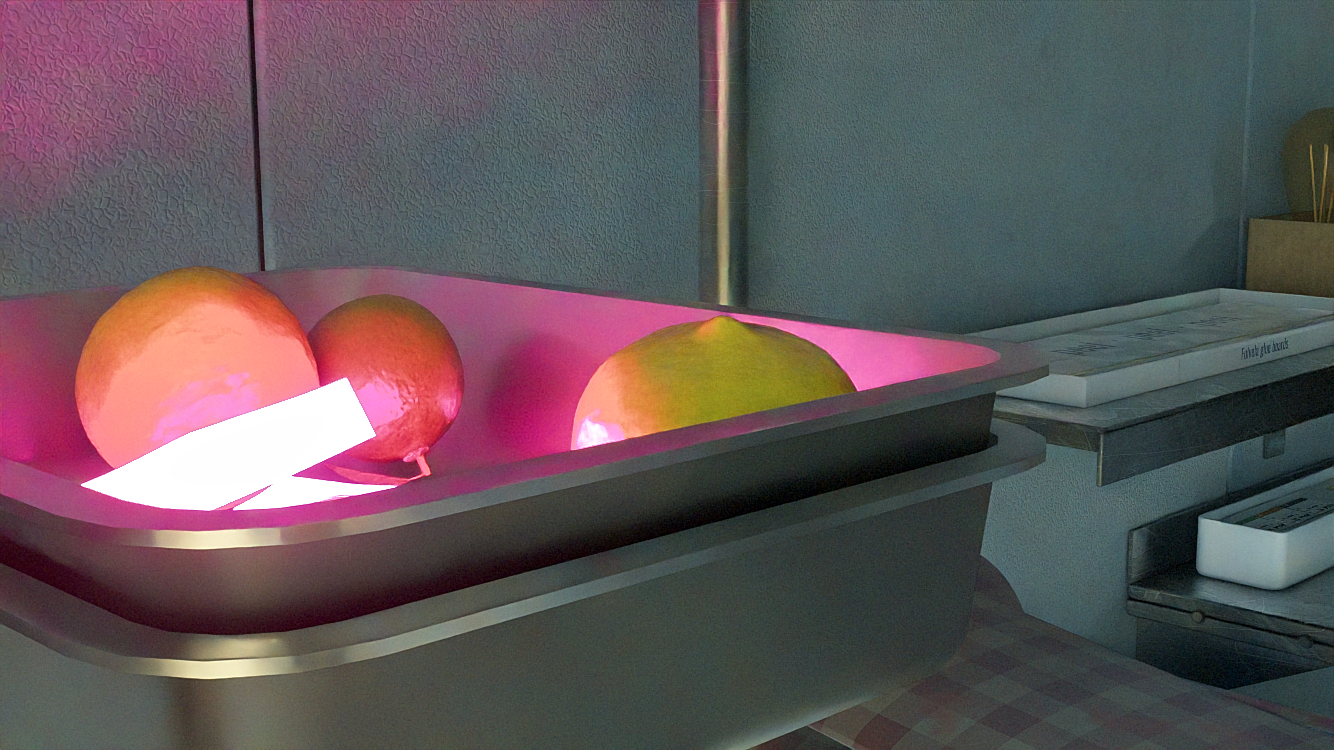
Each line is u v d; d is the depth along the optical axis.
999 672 0.605
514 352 0.591
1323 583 1.277
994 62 1.089
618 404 0.417
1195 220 1.290
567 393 0.572
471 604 0.310
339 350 0.552
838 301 1.011
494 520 0.324
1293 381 0.992
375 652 0.292
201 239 0.718
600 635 0.349
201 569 0.294
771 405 0.410
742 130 0.862
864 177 1.014
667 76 0.893
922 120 1.045
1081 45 1.155
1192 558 1.341
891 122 1.025
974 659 0.614
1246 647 1.240
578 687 0.348
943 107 1.058
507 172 0.827
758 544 0.358
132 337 0.508
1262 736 0.567
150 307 0.512
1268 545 1.252
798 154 0.971
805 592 0.394
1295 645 1.193
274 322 0.522
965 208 1.087
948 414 0.421
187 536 0.279
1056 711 0.577
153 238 0.703
